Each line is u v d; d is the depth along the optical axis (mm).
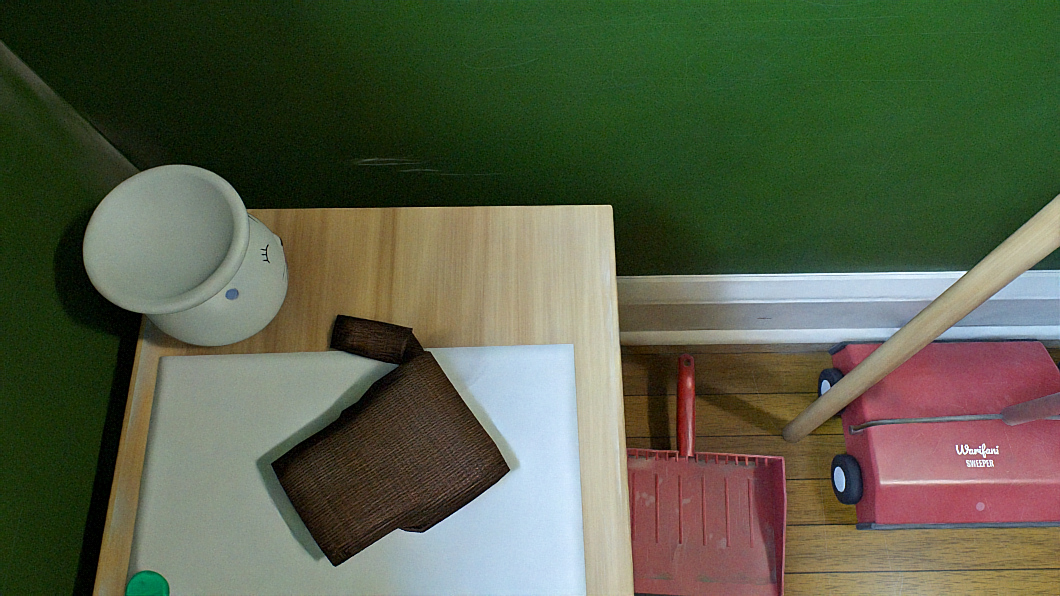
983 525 849
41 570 451
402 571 448
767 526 901
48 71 451
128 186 417
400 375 463
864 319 930
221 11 403
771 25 421
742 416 951
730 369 972
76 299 489
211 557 451
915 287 831
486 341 498
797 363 975
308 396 485
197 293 395
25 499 438
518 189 613
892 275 821
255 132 522
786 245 741
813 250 755
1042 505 840
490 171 582
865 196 636
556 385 488
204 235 425
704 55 446
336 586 445
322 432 452
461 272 515
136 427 478
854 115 513
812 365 975
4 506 420
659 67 457
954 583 883
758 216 672
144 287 406
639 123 518
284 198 622
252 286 441
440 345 497
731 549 892
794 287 828
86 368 499
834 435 943
